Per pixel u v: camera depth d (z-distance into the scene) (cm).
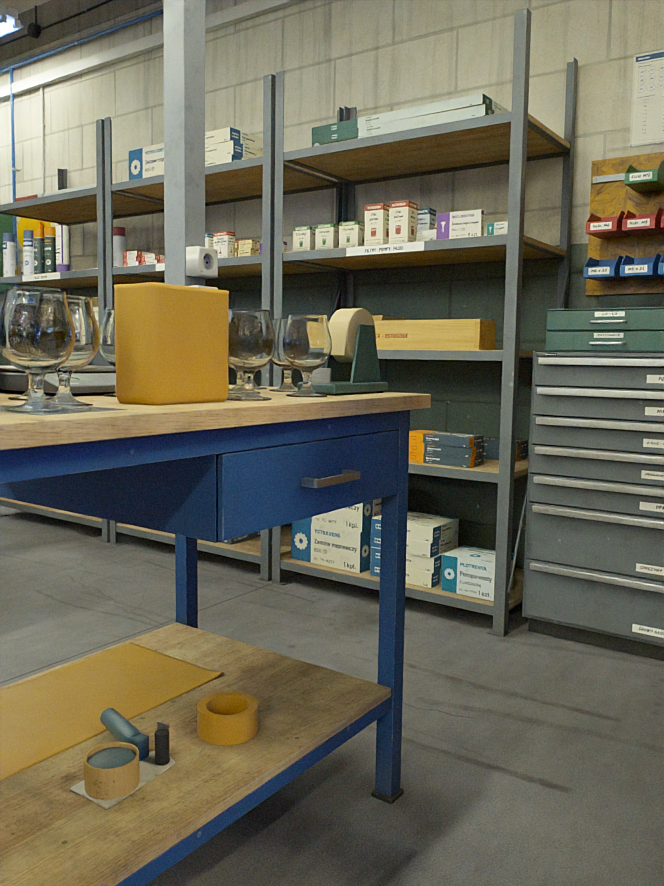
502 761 173.5
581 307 279.6
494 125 246.3
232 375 382.5
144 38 395.2
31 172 466.9
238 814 117.3
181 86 174.4
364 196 329.8
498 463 270.2
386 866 136.9
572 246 279.7
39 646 237.1
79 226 443.7
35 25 448.1
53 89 448.7
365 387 147.6
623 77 264.9
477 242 246.3
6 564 327.9
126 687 152.4
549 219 283.9
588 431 235.9
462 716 195.2
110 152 345.7
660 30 256.8
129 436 90.3
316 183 333.8
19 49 464.5
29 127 464.8
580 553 240.2
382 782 157.4
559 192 280.9
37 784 117.4
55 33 443.2
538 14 280.4
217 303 114.4
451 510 316.8
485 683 215.3
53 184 455.0
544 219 285.0
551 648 242.1
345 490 134.7
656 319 225.8
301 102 345.4
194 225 179.7
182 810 111.5
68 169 445.8
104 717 132.2
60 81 444.3
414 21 309.6
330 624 261.1
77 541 370.1
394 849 141.7
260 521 116.1
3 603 277.0
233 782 119.1
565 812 154.0
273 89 290.8
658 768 171.1
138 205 389.0
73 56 435.8
